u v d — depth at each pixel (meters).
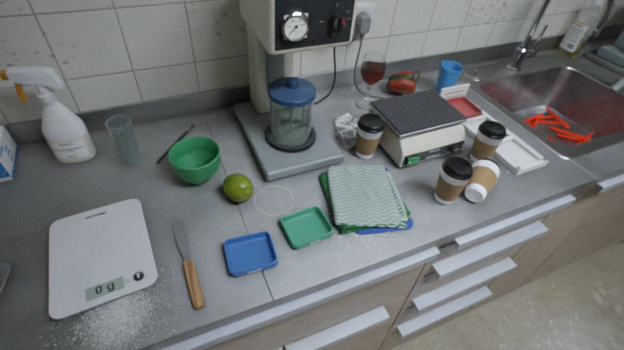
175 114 0.991
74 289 0.599
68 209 0.742
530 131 1.038
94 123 0.914
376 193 0.794
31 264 0.647
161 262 0.666
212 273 0.656
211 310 0.606
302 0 0.586
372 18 1.001
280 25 0.598
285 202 0.792
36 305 0.593
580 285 1.698
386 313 0.937
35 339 0.555
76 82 0.839
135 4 0.782
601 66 1.395
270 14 0.584
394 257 0.713
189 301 0.615
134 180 0.813
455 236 0.773
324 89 1.145
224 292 0.631
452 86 1.087
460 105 1.104
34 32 0.742
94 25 0.777
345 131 0.950
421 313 1.167
